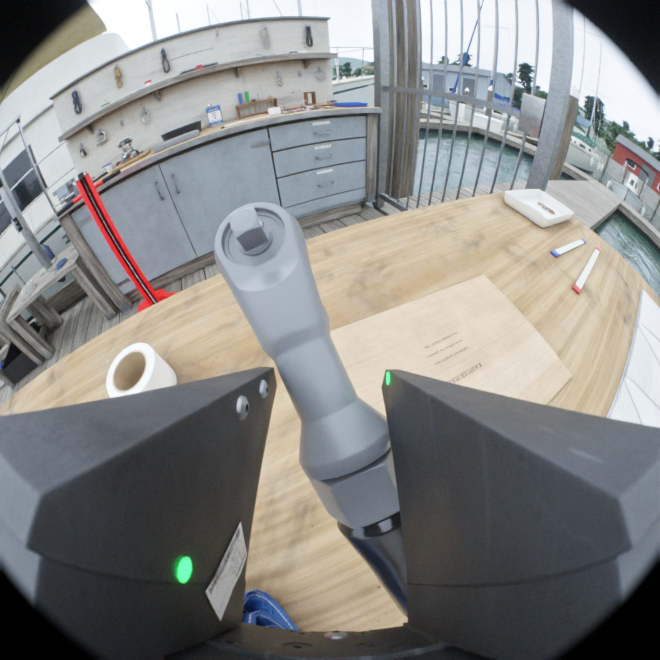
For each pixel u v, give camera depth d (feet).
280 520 0.605
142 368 0.887
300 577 0.491
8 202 1.949
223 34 2.814
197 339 1.033
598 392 0.700
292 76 4.440
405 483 0.199
